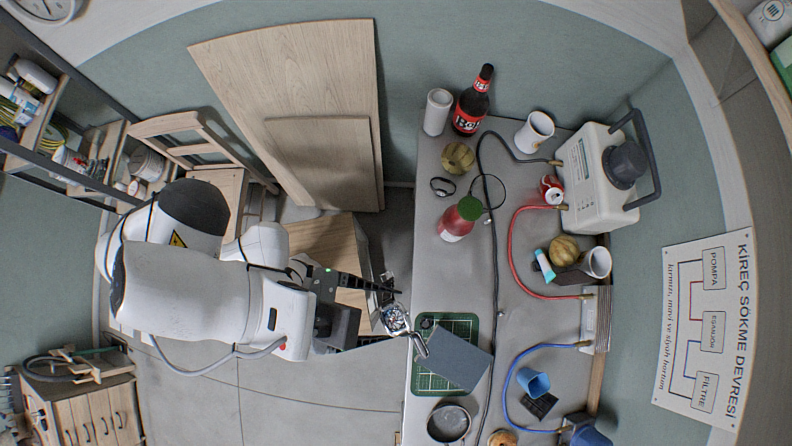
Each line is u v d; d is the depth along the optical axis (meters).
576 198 0.685
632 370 0.548
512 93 0.742
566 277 0.655
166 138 1.018
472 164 0.741
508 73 0.660
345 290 0.913
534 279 0.742
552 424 0.649
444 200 0.786
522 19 0.470
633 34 0.398
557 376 0.682
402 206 1.610
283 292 0.229
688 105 0.391
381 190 1.362
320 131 0.903
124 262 0.152
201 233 0.263
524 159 0.815
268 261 0.554
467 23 0.513
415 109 0.886
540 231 0.770
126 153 1.115
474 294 0.735
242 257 0.544
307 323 0.222
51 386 0.639
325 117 0.844
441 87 0.761
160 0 0.350
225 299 0.212
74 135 0.798
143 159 0.979
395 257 1.553
